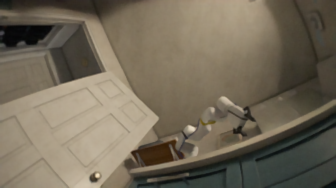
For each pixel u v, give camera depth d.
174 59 2.045
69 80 2.531
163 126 2.340
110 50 2.173
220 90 1.986
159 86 2.195
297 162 0.272
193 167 0.483
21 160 0.582
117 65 2.201
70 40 2.434
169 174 0.505
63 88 1.188
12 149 0.576
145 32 2.051
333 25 0.920
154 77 2.181
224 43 1.825
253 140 0.421
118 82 1.843
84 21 1.836
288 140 0.359
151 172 0.537
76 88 1.303
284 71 1.686
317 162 0.230
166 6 1.886
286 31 1.550
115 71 2.110
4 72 1.474
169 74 2.114
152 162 1.513
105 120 1.307
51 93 1.059
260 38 1.680
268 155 0.363
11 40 1.343
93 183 0.822
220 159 0.450
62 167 0.753
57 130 0.910
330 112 0.316
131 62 2.217
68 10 1.601
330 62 0.872
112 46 2.235
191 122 2.205
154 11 1.943
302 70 1.601
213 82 1.985
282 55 1.646
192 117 2.182
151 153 1.483
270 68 1.735
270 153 0.361
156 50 2.077
